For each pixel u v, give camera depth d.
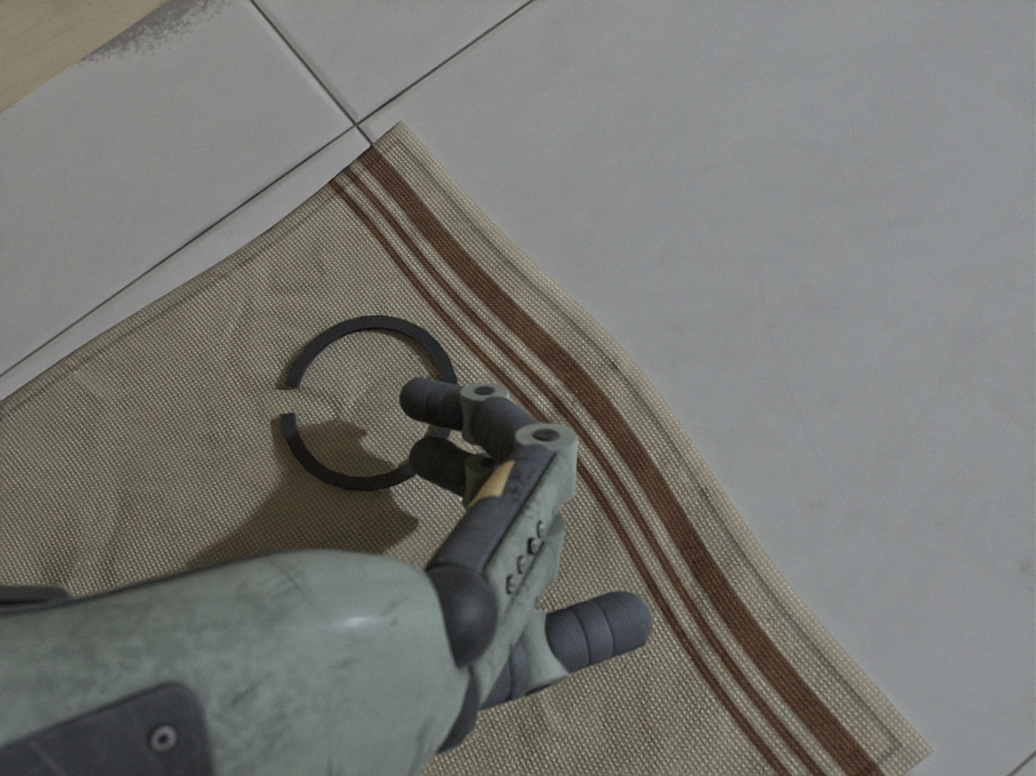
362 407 0.243
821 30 0.266
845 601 0.212
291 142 0.276
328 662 0.098
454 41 0.281
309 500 0.236
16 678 0.082
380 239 0.260
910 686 0.204
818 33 0.265
